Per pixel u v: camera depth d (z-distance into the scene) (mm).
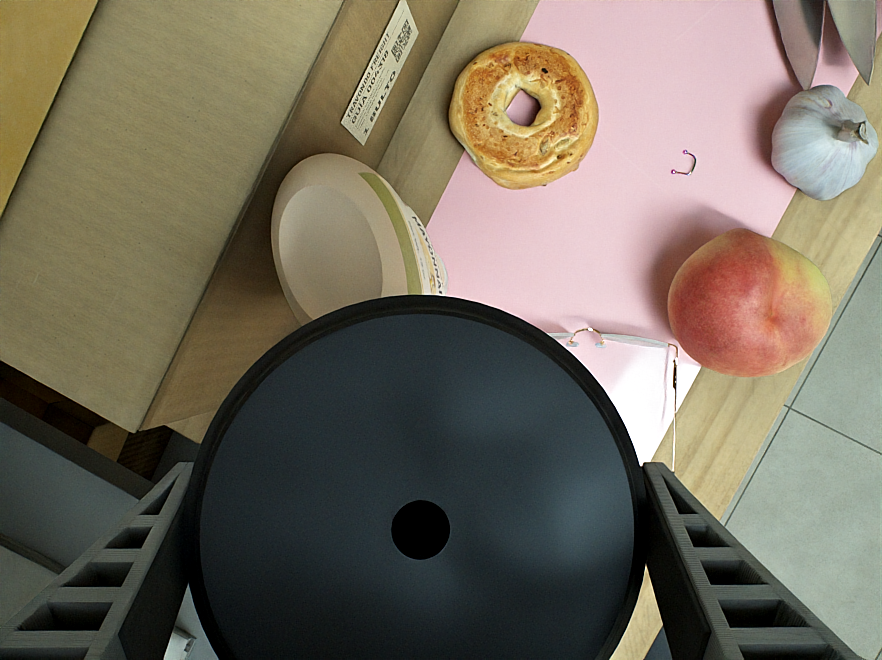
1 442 454
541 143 423
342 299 287
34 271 320
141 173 313
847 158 391
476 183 455
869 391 1244
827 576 1259
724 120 437
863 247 431
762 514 1269
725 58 437
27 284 320
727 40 436
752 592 112
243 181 309
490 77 425
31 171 319
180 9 310
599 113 446
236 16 307
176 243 312
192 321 317
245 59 307
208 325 334
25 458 452
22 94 314
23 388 642
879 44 427
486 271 456
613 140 445
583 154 426
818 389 1253
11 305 321
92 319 317
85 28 311
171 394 333
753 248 372
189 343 325
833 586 1258
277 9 305
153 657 116
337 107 352
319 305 288
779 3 423
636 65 443
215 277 317
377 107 403
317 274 287
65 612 111
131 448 727
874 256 1238
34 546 453
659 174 443
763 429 440
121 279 315
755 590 113
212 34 308
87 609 110
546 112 422
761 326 369
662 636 1047
